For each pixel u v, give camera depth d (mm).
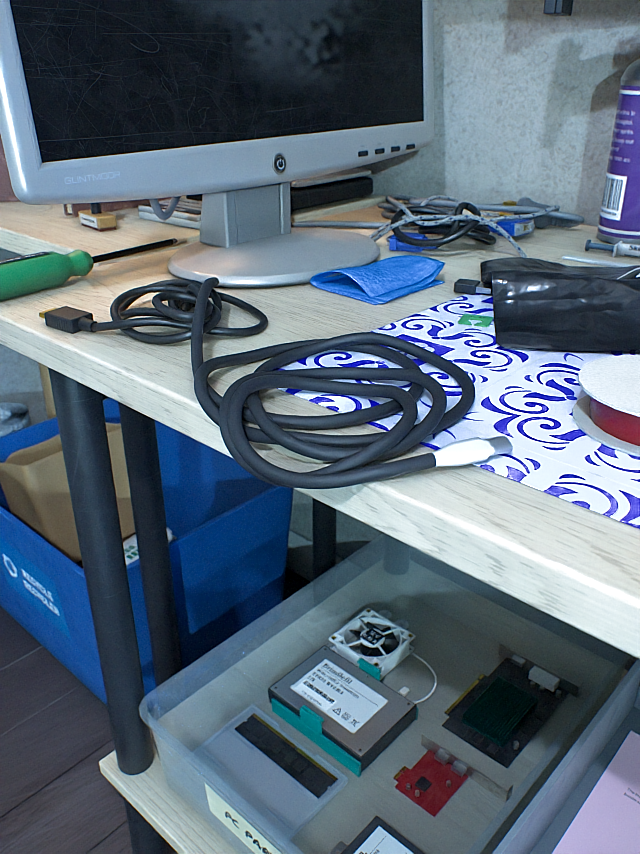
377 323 542
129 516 1401
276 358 458
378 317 554
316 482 342
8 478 1313
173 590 1008
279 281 618
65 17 501
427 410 408
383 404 397
